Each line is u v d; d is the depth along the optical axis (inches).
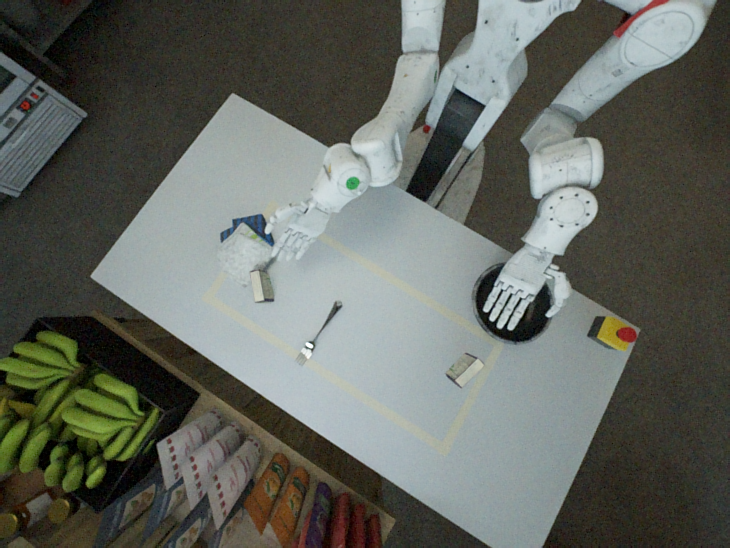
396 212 29.86
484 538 24.99
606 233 62.74
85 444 28.06
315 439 40.06
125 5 72.07
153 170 64.62
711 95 68.71
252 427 33.09
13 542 21.22
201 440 28.31
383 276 28.75
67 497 28.40
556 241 17.57
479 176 48.80
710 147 66.38
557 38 71.01
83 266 60.95
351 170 18.11
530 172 18.16
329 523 30.80
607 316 26.81
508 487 25.68
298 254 24.75
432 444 26.24
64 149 65.40
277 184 30.30
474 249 29.26
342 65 69.31
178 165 30.60
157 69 68.95
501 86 24.04
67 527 25.02
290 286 28.55
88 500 26.44
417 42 22.66
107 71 68.83
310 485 32.13
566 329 28.00
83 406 25.82
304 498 30.15
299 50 69.96
